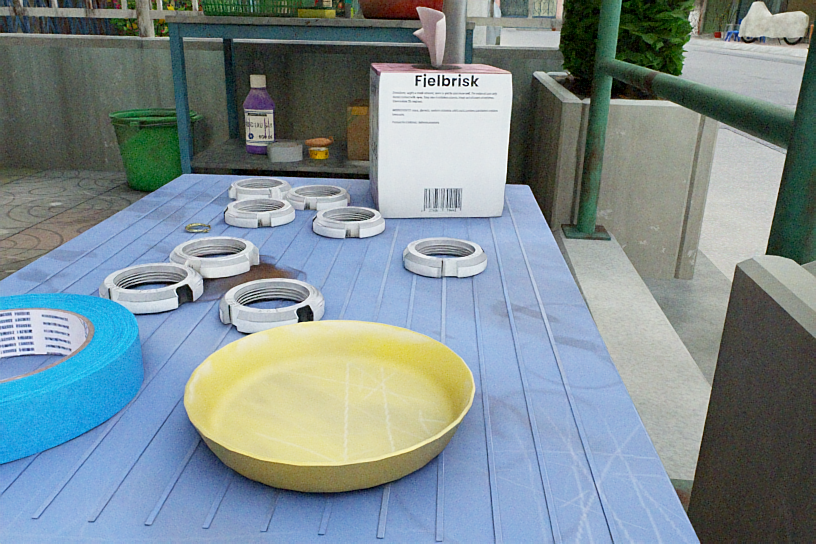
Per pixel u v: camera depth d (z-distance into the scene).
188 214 0.605
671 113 1.567
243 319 0.376
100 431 0.289
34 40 2.565
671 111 1.566
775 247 0.588
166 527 0.236
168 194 0.670
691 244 1.666
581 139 1.607
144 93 2.596
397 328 0.339
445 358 0.318
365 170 2.088
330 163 2.154
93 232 0.550
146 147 2.327
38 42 2.566
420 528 0.238
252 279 0.455
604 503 0.252
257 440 0.279
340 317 0.402
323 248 0.524
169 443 0.282
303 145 2.444
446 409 0.301
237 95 2.566
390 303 0.426
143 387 0.323
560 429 0.298
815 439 0.404
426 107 0.573
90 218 2.079
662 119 1.573
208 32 1.994
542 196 1.906
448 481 0.263
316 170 2.102
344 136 2.582
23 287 0.438
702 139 1.580
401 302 0.427
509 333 0.388
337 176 2.636
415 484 0.261
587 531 0.239
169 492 0.252
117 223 0.575
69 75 2.599
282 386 0.320
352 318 0.403
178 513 0.243
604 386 0.334
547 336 0.386
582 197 1.579
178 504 0.247
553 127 1.736
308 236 0.552
